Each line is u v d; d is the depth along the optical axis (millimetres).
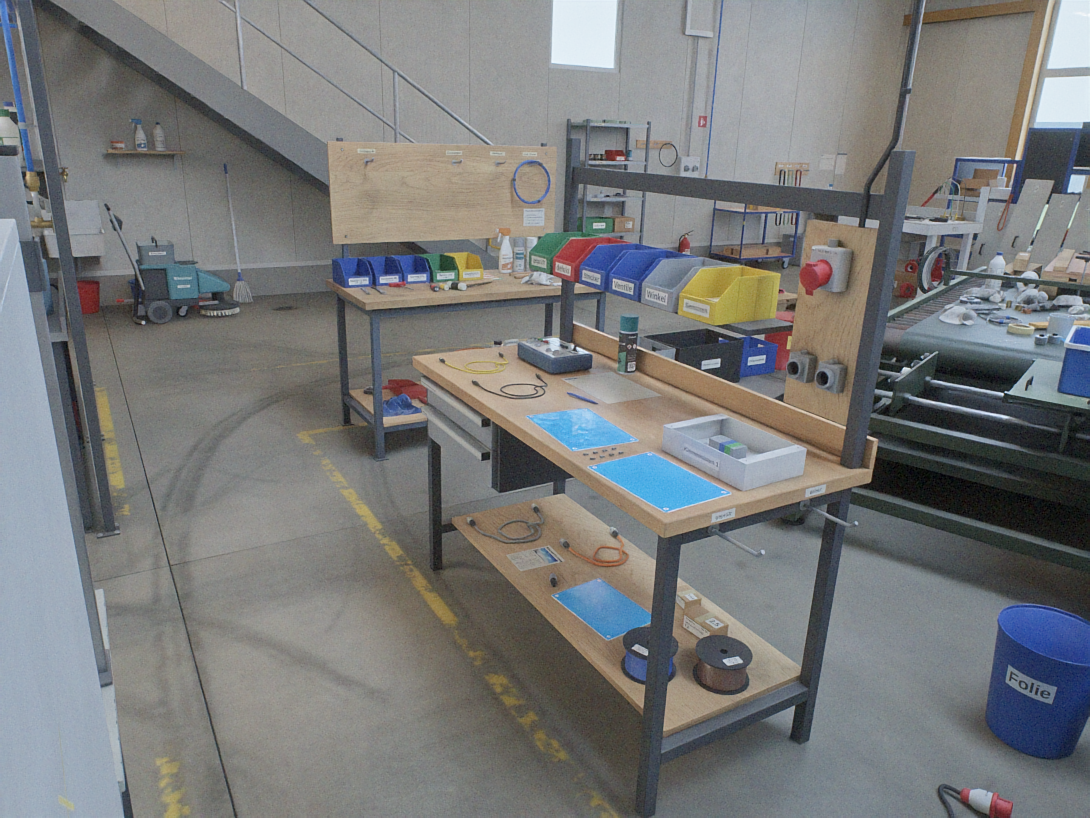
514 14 8788
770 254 11054
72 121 7068
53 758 380
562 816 2072
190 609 2902
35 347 723
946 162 11585
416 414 4377
